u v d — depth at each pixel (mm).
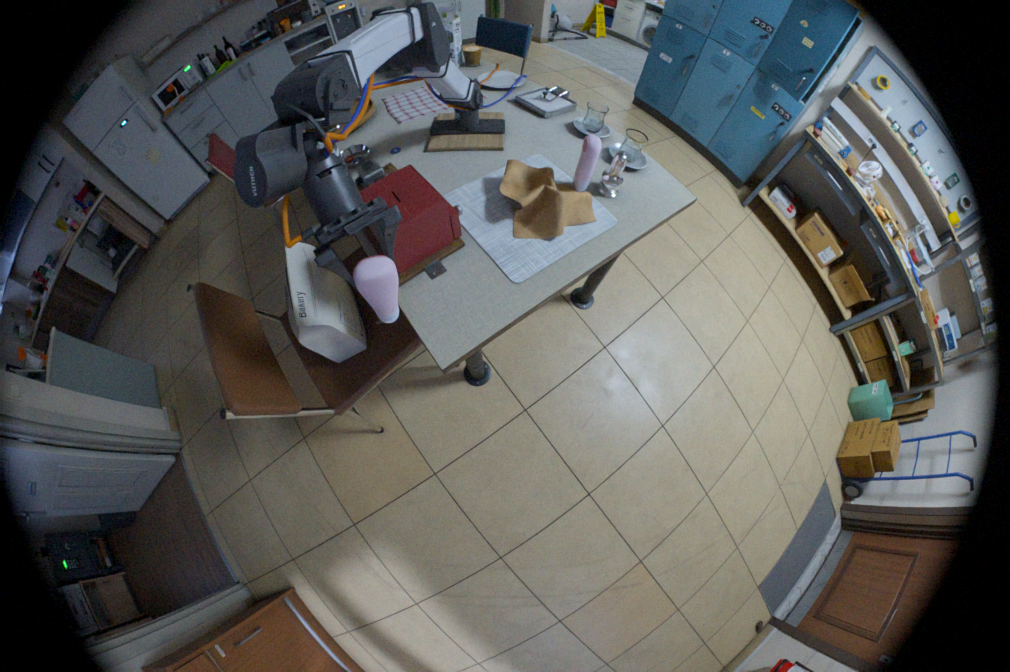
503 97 698
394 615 927
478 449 1146
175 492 1001
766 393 1191
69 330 922
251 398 437
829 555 821
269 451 1117
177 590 780
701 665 749
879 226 593
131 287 1424
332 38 1372
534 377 1224
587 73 2040
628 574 981
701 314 1309
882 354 896
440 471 1120
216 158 636
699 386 1208
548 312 1301
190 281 1390
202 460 1077
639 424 1167
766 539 962
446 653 871
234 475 1071
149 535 869
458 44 692
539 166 604
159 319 1316
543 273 526
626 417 1176
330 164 235
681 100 1462
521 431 1165
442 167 605
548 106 664
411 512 1071
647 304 1318
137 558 773
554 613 939
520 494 1096
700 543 999
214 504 1014
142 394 1008
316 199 248
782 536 952
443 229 480
